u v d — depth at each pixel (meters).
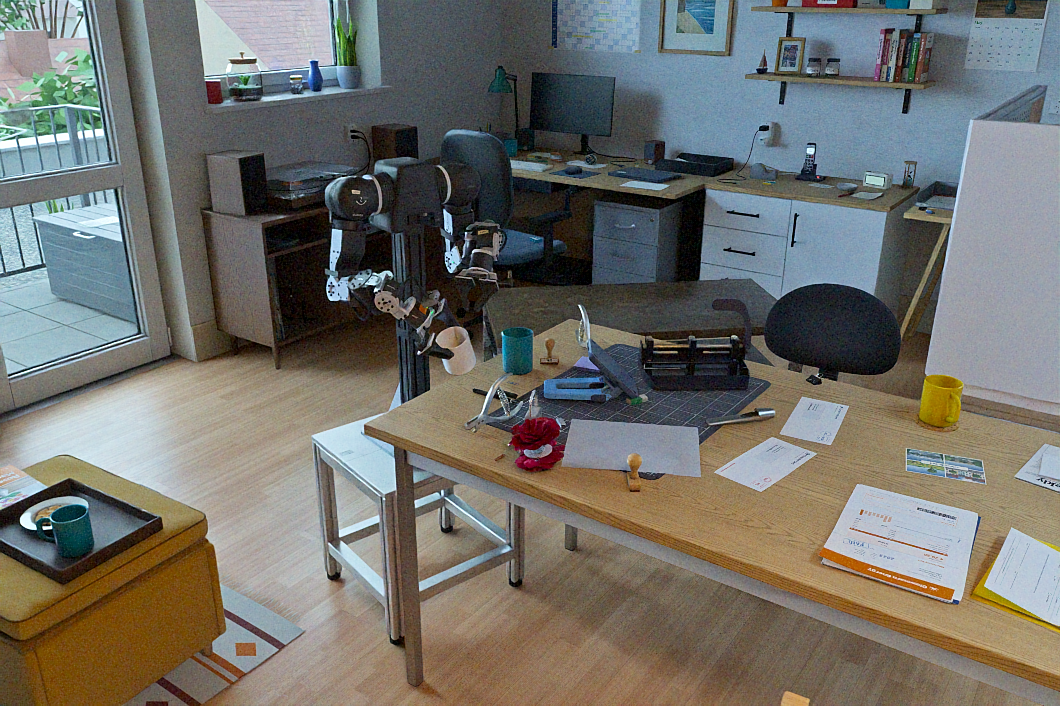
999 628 1.371
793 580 1.484
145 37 3.731
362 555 2.809
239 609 2.556
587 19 5.222
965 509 1.684
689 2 4.835
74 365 3.912
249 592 2.636
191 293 4.161
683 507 1.688
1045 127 2.007
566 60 5.385
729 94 4.872
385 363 4.245
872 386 4.016
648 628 2.493
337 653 2.396
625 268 4.804
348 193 2.106
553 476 1.794
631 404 2.094
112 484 2.361
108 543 2.094
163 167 3.935
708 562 1.636
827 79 4.331
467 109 5.486
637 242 4.713
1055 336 2.124
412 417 2.038
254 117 4.234
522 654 2.394
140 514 2.184
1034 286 2.117
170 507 2.260
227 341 4.371
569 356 2.379
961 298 2.219
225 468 3.314
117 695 2.111
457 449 1.897
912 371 4.175
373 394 3.921
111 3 3.702
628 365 2.317
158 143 3.902
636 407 2.085
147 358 4.200
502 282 2.207
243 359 4.286
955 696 2.257
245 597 2.608
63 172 3.715
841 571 1.504
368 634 2.466
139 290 4.109
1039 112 2.860
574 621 2.519
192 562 2.225
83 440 3.516
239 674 2.315
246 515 3.020
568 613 2.552
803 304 2.689
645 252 4.703
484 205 4.203
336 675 2.319
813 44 4.544
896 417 2.046
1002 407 2.257
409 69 5.005
